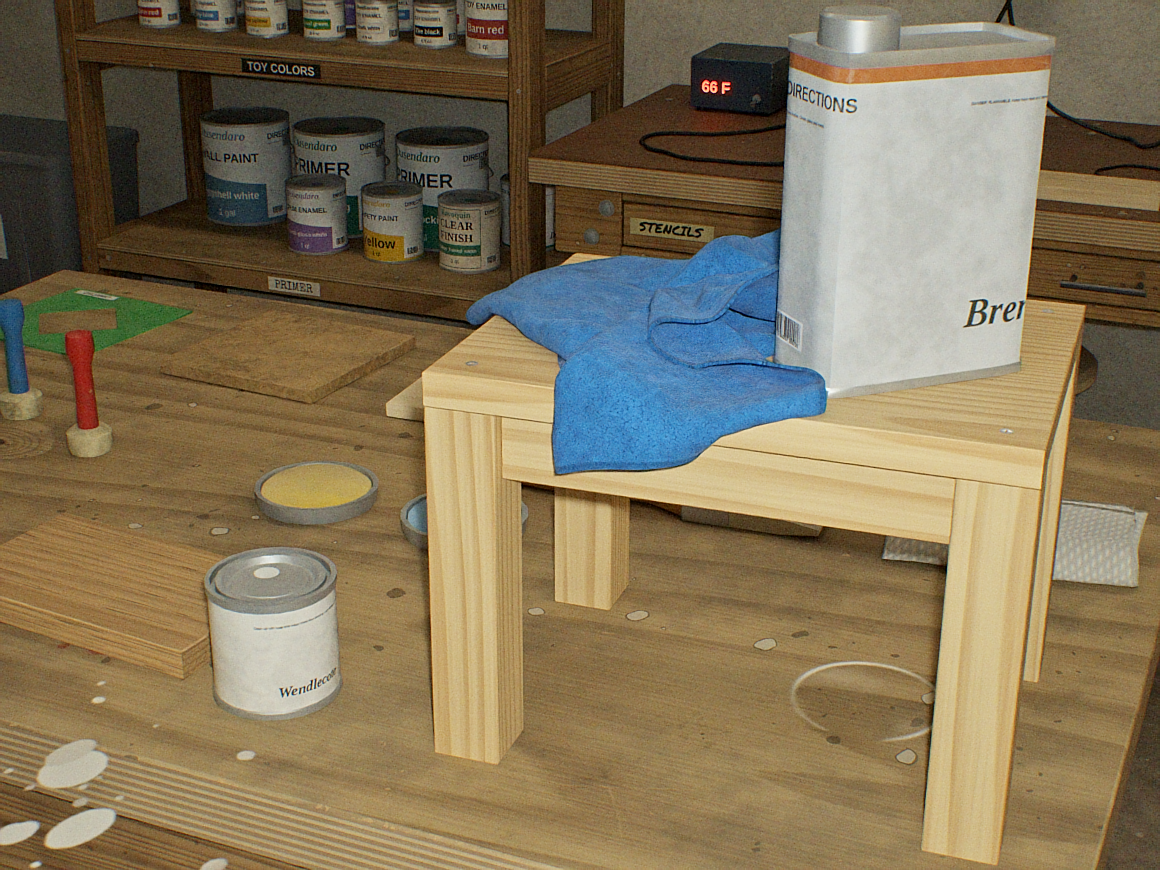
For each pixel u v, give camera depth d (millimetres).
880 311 834
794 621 1102
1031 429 807
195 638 1038
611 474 872
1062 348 913
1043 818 904
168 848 983
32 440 1374
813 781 934
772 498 846
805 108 817
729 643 1075
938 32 859
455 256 3032
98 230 3214
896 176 810
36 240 3365
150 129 3572
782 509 847
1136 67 2766
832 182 806
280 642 972
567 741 970
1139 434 1397
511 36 2737
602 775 939
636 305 968
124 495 1277
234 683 986
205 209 3433
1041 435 800
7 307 1383
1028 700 1013
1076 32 2784
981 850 866
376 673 1039
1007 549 805
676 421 817
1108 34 2766
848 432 811
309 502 1235
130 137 3453
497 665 926
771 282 885
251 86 3439
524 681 1031
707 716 995
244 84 3444
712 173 2467
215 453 1351
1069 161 2542
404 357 1559
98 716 992
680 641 1077
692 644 1073
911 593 1138
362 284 3010
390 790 924
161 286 1752
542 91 2802
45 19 3582
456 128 3238
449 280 3002
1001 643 823
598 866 864
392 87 2855
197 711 997
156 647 1032
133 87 3553
